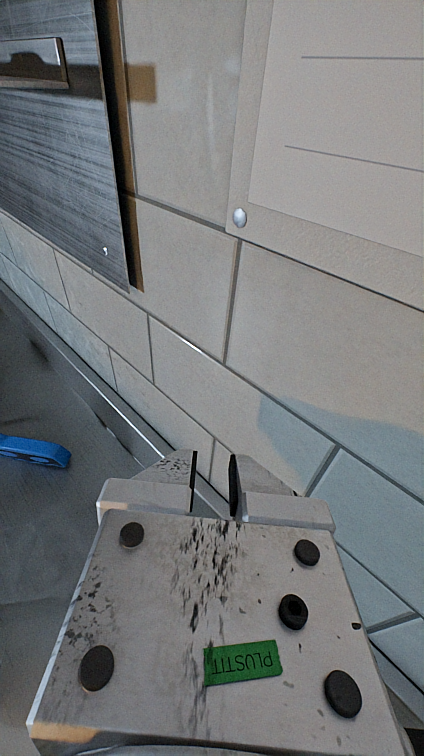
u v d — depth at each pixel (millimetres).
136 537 77
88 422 562
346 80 108
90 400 552
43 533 425
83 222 280
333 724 52
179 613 65
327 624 65
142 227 240
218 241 191
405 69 97
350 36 102
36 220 361
